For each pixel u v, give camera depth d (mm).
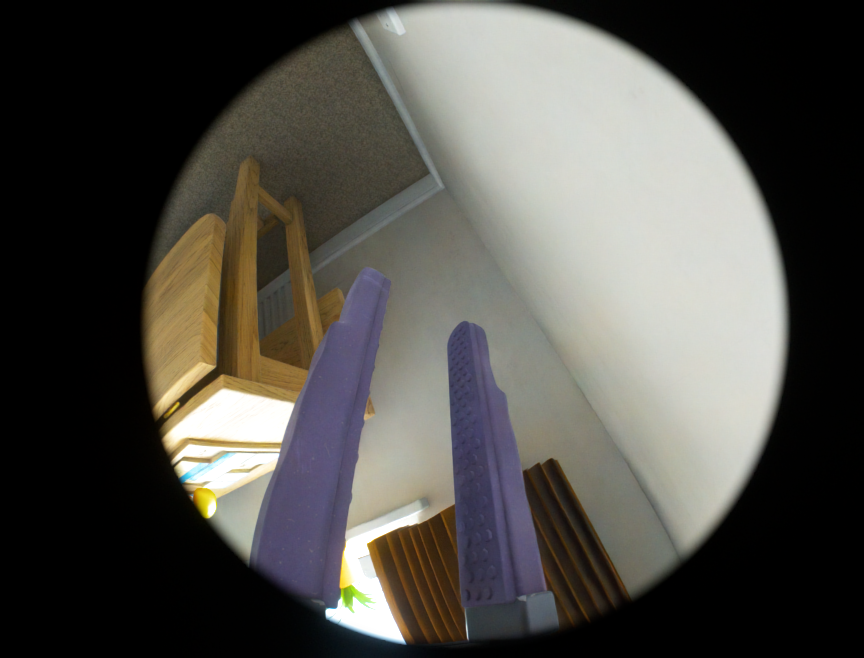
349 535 584
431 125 509
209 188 696
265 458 488
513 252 474
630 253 156
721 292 104
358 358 73
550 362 633
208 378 456
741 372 112
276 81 574
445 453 630
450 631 395
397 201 983
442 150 562
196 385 463
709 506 207
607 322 247
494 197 386
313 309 632
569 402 590
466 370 108
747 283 88
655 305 159
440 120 415
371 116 756
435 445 644
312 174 816
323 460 51
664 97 78
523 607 53
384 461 666
